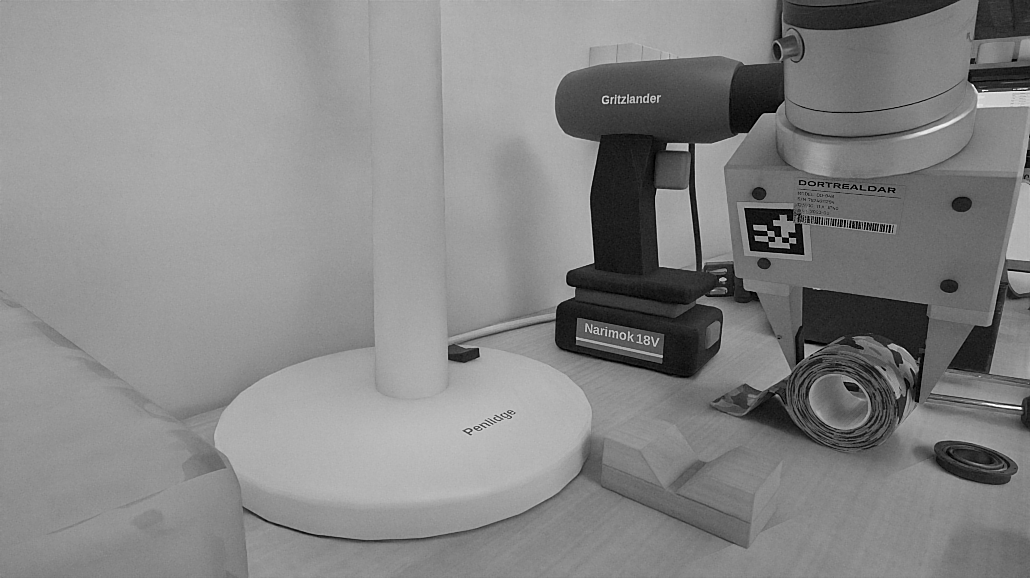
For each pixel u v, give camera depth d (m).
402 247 0.295
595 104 0.430
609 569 0.228
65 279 0.297
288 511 0.245
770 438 0.336
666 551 0.239
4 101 0.269
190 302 0.344
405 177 0.288
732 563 0.233
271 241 0.376
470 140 0.494
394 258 0.296
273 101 0.362
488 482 0.250
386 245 0.297
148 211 0.320
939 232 0.234
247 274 0.367
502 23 0.500
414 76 0.279
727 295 0.658
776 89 0.368
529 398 0.326
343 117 0.401
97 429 0.054
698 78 0.389
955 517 0.266
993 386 0.420
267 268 0.377
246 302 0.370
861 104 0.217
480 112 0.498
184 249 0.337
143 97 0.310
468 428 0.286
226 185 0.349
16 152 0.275
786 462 0.310
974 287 0.240
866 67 0.209
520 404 0.318
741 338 0.519
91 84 0.292
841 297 0.483
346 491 0.240
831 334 0.492
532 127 0.552
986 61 2.708
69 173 0.291
